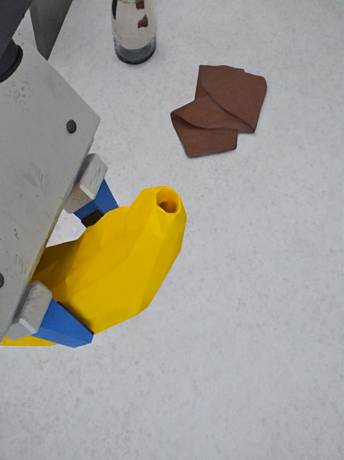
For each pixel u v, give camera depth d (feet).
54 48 3.158
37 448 2.248
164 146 2.851
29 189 1.110
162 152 2.836
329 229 2.622
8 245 1.071
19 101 1.127
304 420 2.262
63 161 1.158
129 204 2.713
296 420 2.263
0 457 2.238
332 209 2.666
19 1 0.829
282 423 2.259
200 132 2.850
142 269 1.113
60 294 1.189
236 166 2.786
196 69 3.060
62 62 3.112
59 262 1.216
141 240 1.084
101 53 3.131
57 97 1.173
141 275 1.120
